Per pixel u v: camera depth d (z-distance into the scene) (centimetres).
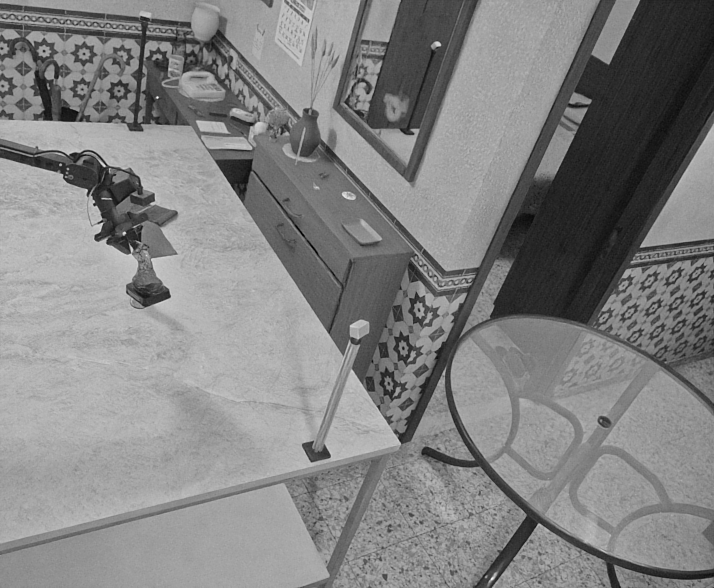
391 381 293.7
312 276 281.7
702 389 423.6
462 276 264.2
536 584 281.0
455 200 248.3
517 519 305.0
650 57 318.2
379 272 267.5
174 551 226.1
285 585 227.1
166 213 255.8
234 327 218.5
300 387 205.4
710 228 340.8
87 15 367.0
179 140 305.5
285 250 298.6
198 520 237.2
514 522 303.2
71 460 165.7
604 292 326.6
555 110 228.9
